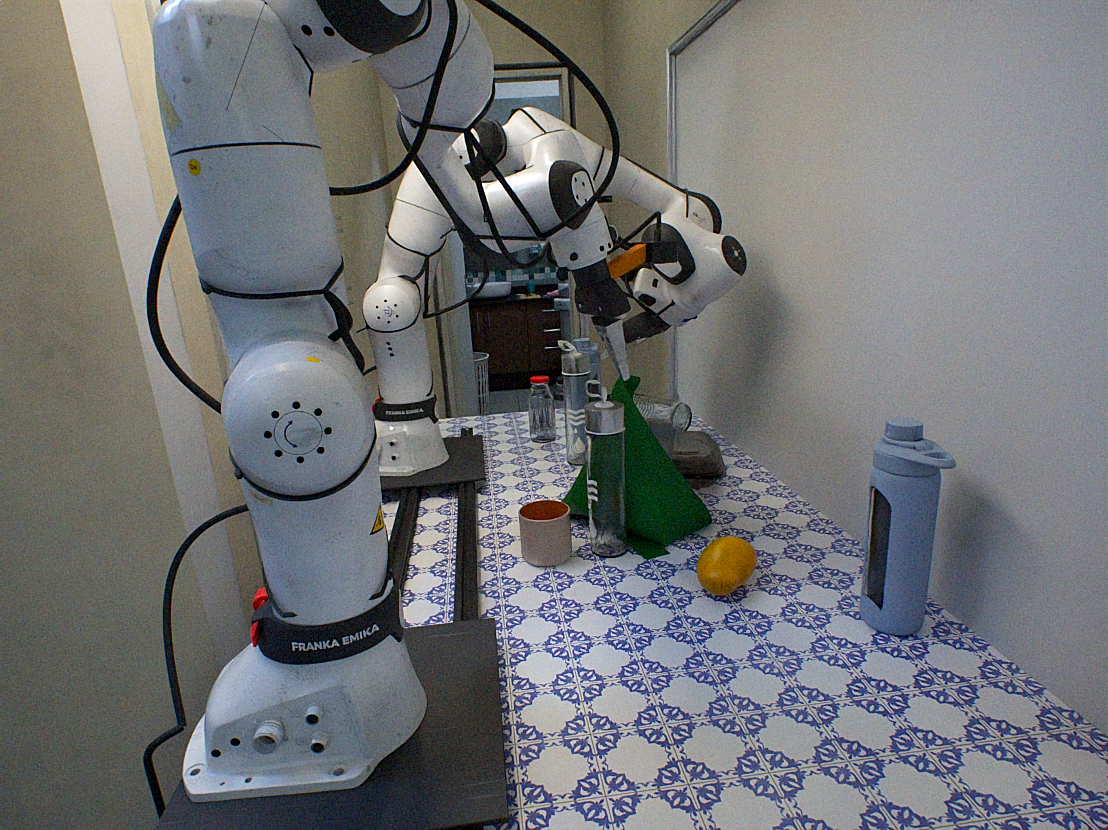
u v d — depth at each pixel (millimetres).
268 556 558
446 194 818
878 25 856
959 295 756
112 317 844
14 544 916
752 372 1353
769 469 1313
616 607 881
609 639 813
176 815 554
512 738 664
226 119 452
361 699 579
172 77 449
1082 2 578
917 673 719
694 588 914
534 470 1407
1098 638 619
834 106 972
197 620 972
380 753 597
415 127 699
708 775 604
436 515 1210
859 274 948
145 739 1020
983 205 709
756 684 718
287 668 575
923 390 833
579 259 940
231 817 548
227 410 453
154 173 926
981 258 719
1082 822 536
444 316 3479
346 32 492
